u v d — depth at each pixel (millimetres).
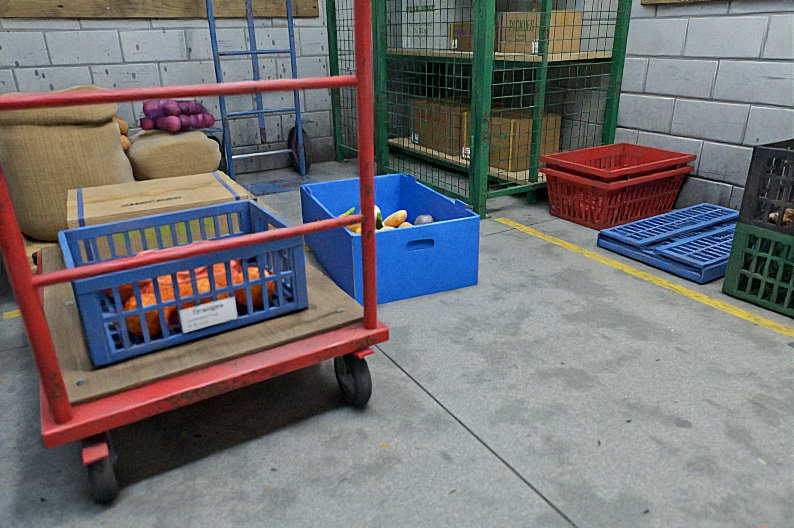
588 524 911
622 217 2325
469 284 1746
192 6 2776
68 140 1669
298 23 3084
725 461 1036
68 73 2628
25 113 1597
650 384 1258
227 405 1217
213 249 906
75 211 1319
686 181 2359
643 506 943
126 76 2749
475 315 1572
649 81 2409
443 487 989
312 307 1195
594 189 2135
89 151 1702
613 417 1156
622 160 2535
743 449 1065
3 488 1012
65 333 1113
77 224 1267
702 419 1146
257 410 1199
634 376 1288
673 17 2269
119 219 1303
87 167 1710
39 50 2548
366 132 971
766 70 2019
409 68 3512
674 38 2279
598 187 2091
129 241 1228
